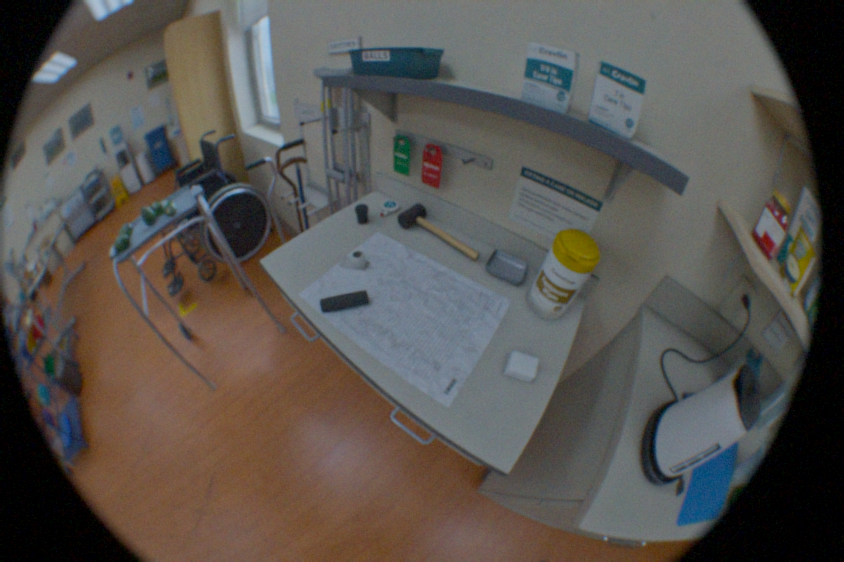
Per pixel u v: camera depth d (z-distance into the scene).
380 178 0.896
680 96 0.227
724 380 0.124
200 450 0.729
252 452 0.817
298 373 1.183
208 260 1.534
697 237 0.310
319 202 1.186
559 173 0.504
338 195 1.088
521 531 0.558
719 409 0.100
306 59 0.827
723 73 0.114
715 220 0.260
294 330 1.376
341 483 0.783
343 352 0.485
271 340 1.311
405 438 0.972
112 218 2.281
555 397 0.759
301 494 0.709
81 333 0.865
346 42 0.659
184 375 1.027
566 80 0.306
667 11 0.141
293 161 1.048
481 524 0.624
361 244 0.723
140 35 1.515
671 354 0.343
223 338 1.271
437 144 0.675
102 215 2.349
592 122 0.324
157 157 2.976
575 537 0.438
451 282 0.627
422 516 0.678
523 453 0.639
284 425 0.961
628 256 0.464
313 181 1.266
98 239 1.885
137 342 1.075
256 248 1.799
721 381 0.131
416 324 0.539
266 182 1.855
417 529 0.626
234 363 1.165
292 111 1.084
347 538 0.567
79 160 1.569
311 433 0.953
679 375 0.298
